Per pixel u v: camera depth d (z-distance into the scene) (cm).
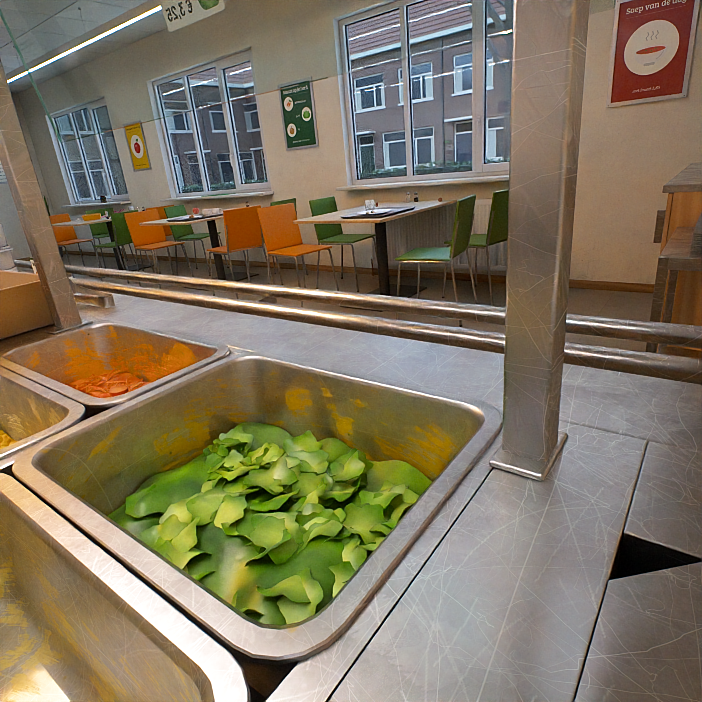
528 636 20.6
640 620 20.8
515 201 26.6
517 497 28.9
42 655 32.4
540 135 24.7
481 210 399.4
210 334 64.9
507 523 27.0
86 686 29.6
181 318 73.9
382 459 46.1
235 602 32.4
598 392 40.0
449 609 22.2
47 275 69.9
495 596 22.6
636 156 331.1
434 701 18.5
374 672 19.8
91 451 42.2
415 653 20.4
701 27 290.0
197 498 40.9
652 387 39.9
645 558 25.4
